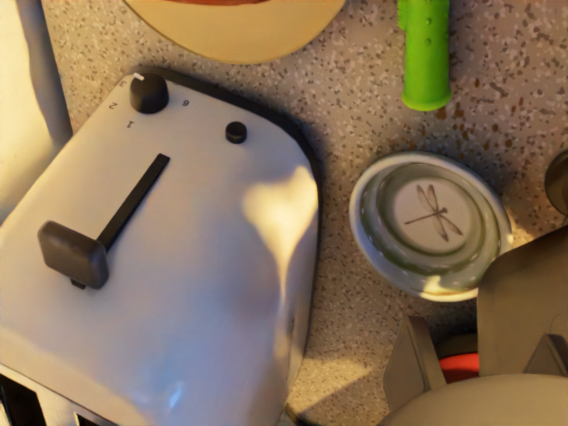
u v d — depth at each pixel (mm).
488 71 339
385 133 387
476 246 392
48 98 497
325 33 367
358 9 350
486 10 321
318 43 372
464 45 336
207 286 330
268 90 407
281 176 382
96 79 469
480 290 310
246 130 385
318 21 343
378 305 476
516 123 348
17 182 487
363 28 355
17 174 485
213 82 423
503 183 372
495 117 351
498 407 120
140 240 338
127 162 371
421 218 400
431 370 142
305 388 579
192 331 317
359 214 405
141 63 441
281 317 401
